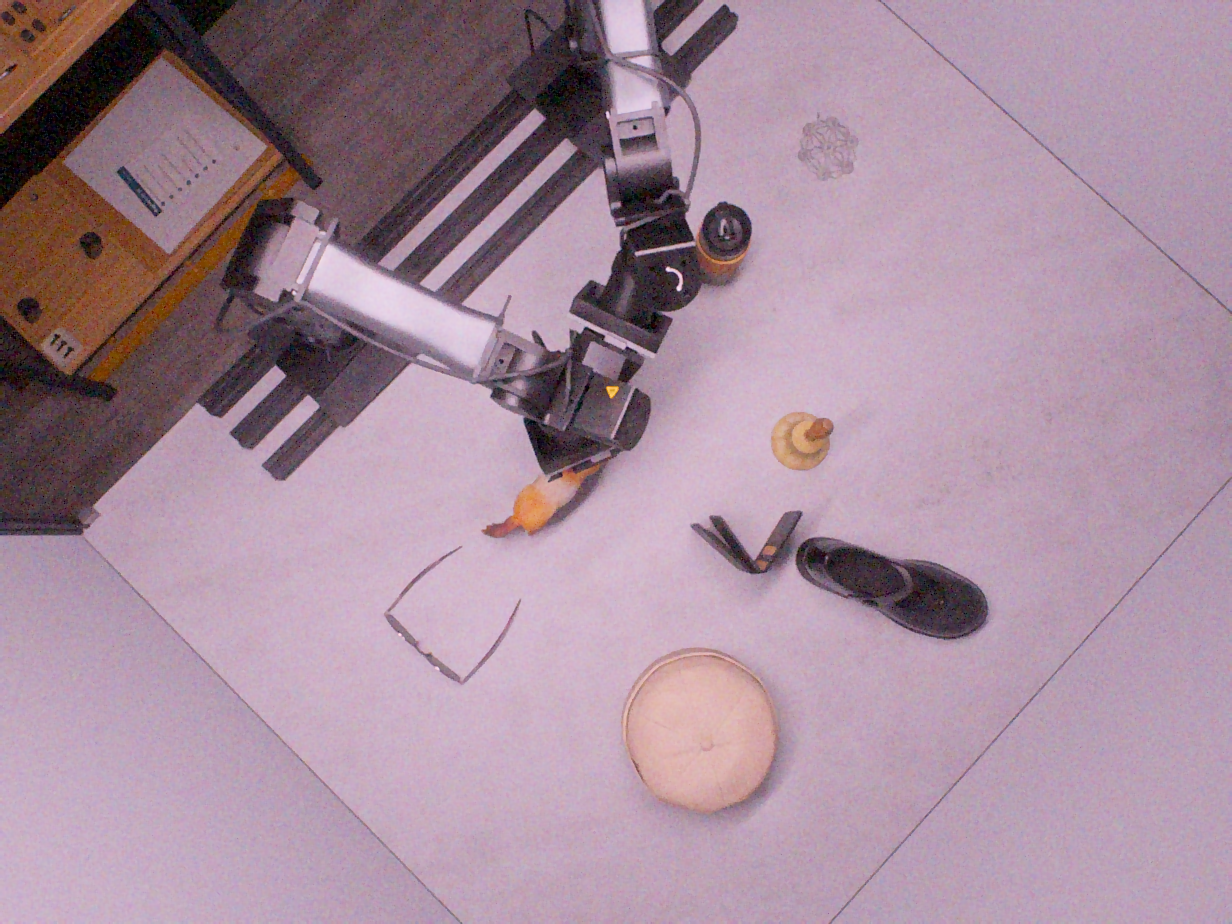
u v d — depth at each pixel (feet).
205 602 3.685
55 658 2.892
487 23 6.973
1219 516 3.568
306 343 3.630
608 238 3.826
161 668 3.355
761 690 3.387
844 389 3.764
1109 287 3.804
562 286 3.807
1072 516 3.713
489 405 3.759
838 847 3.591
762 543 3.704
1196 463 3.733
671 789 3.247
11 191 6.561
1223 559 3.311
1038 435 3.745
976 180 3.848
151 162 6.227
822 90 3.886
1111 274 3.809
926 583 3.622
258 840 2.953
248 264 2.338
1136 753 2.859
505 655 3.663
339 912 2.982
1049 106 3.657
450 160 3.756
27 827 2.237
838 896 3.573
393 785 3.616
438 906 3.535
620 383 2.569
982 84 3.852
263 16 6.980
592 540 3.706
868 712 3.640
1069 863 2.715
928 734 3.632
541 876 3.582
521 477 3.731
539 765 3.622
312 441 3.646
